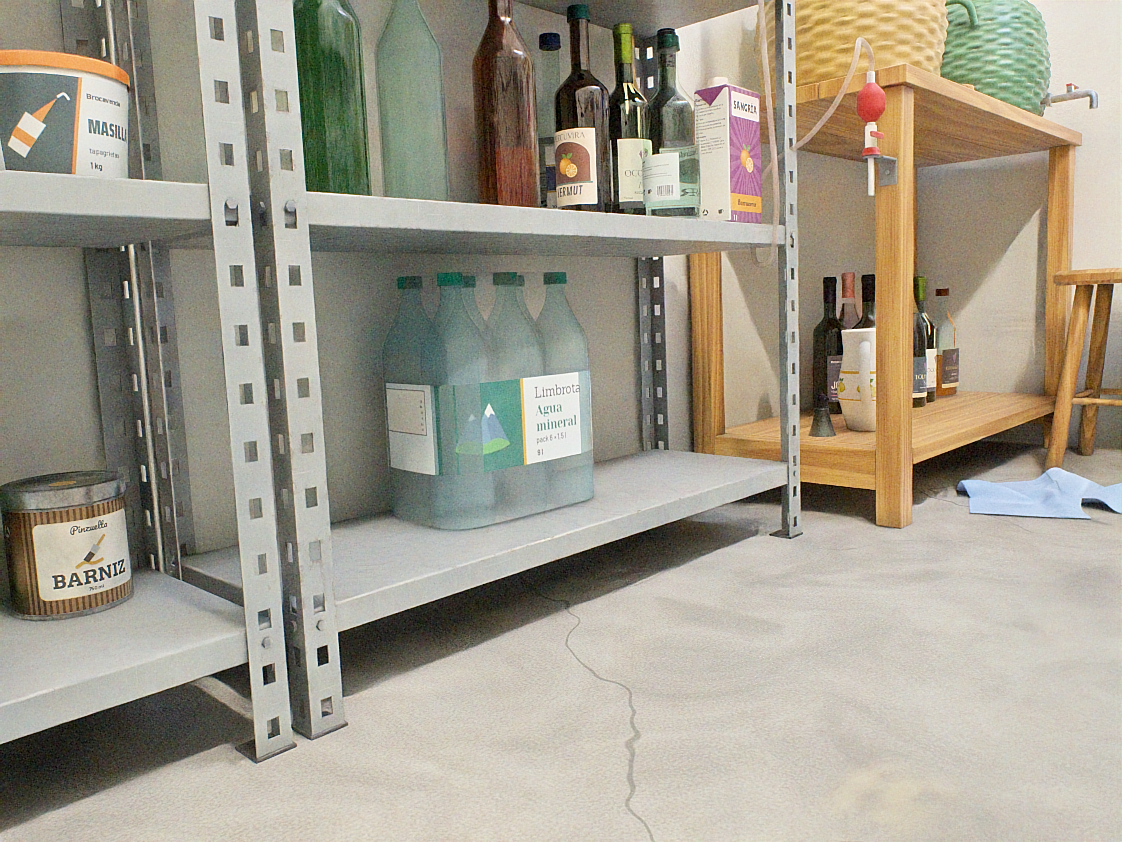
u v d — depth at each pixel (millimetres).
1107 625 1026
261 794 735
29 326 920
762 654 983
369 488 1229
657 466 1476
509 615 1141
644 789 719
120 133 730
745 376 1900
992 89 1883
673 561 1349
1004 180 2227
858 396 1675
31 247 918
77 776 777
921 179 2366
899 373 1451
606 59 1535
